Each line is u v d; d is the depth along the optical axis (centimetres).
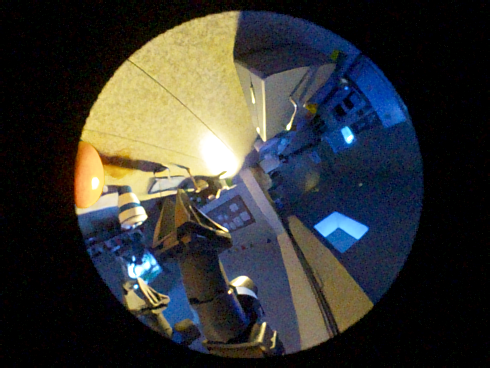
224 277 7.5
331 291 17.3
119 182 11.5
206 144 27.8
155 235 7.6
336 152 303.0
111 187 9.4
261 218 223.9
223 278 7.2
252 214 226.0
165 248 6.1
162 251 6.0
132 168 13.2
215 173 63.2
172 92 7.8
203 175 52.7
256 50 5.9
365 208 111.1
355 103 87.5
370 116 85.9
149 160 16.4
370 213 92.3
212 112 17.2
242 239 235.0
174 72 5.0
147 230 230.1
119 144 6.6
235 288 8.2
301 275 44.1
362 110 92.7
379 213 72.3
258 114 17.7
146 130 10.0
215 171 59.2
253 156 77.5
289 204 403.6
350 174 257.0
